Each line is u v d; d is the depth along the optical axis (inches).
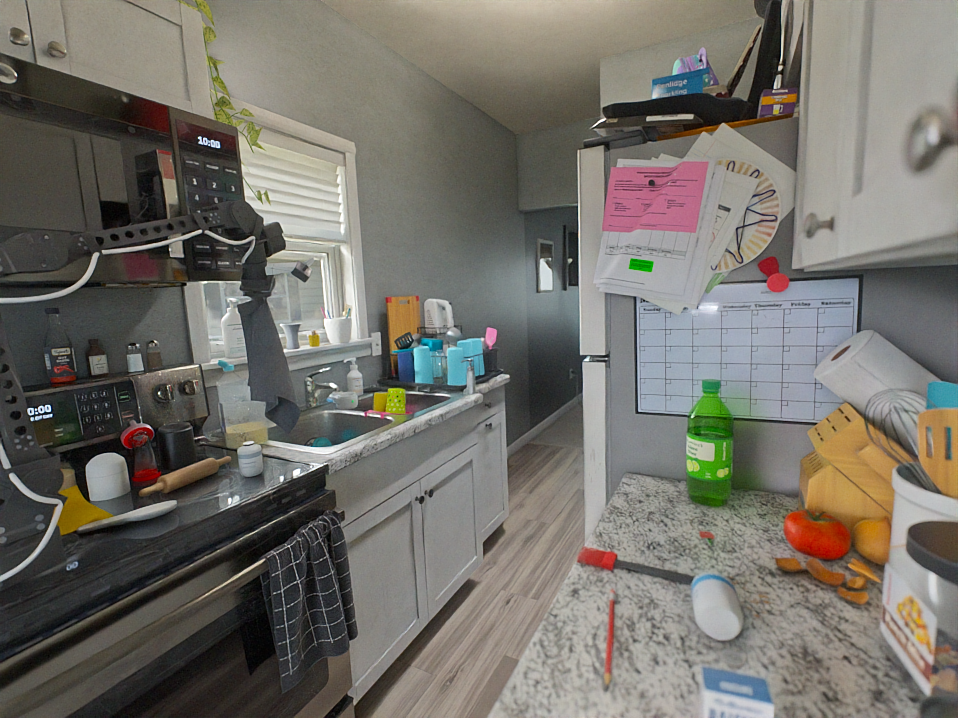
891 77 15.09
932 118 8.43
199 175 46.12
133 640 31.21
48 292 49.30
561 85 117.49
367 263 92.16
